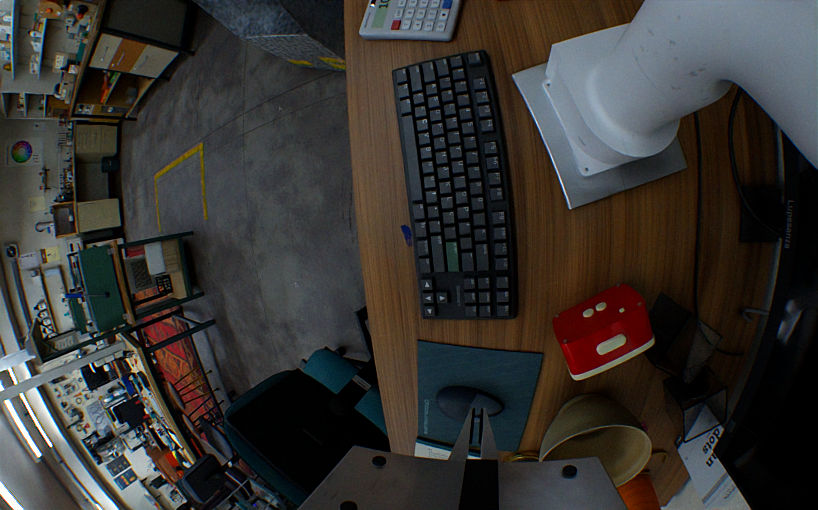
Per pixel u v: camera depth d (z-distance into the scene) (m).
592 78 0.193
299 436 0.559
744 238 0.200
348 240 1.292
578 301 0.321
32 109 1.106
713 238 0.228
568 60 0.199
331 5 0.697
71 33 0.802
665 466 0.289
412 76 0.317
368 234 0.410
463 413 0.372
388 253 0.404
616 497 0.056
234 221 1.587
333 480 0.083
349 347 1.427
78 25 0.832
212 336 2.028
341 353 1.418
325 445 0.574
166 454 2.711
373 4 0.309
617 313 0.242
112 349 1.264
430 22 0.294
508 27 0.275
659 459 0.294
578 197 0.290
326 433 0.590
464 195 0.329
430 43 0.317
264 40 0.812
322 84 1.179
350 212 1.259
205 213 1.713
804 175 0.070
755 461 0.084
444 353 0.402
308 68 1.188
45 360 0.669
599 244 0.298
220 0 0.629
